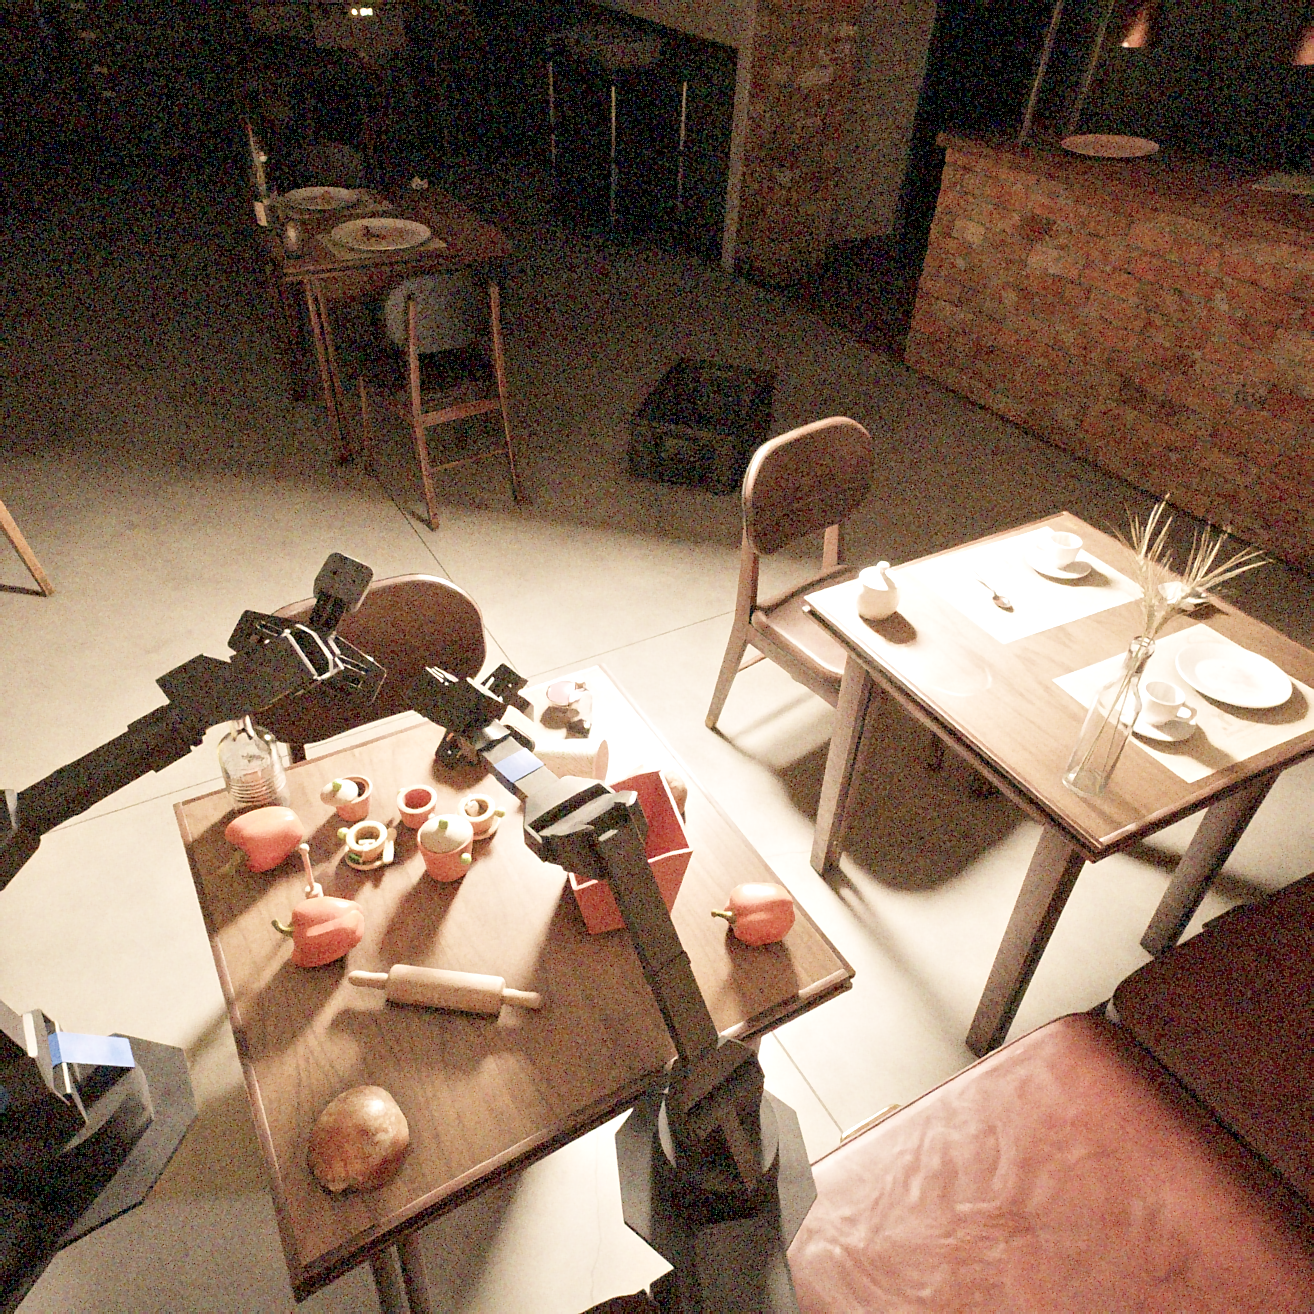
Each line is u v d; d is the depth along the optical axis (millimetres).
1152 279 3609
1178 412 3662
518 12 7044
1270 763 1632
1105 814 1532
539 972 1285
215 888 1377
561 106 6883
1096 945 2248
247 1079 1173
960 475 3920
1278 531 3482
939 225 4355
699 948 1320
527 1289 1696
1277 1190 1425
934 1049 2040
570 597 3211
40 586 3101
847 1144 1432
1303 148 6165
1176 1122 1478
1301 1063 1558
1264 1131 1481
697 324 5085
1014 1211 1368
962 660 1811
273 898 1365
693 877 1409
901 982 2153
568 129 6022
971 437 4176
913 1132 1442
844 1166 1403
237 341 4694
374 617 1788
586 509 3645
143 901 2264
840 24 4848
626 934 1333
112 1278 1716
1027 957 1815
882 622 1894
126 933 2200
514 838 1454
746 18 5019
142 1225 1769
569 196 6219
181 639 2983
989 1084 1502
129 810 2467
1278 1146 1467
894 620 1900
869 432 4194
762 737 2725
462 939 1321
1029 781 1580
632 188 6376
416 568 3311
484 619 3105
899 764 2662
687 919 1354
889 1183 1387
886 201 5817
